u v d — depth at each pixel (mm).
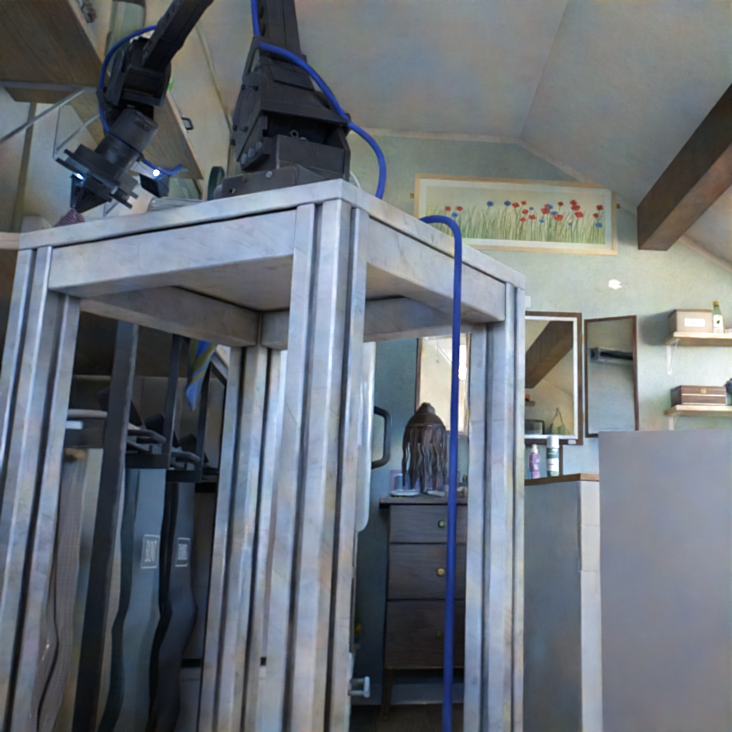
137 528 1487
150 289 1013
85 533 1240
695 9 3370
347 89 4420
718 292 4860
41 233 920
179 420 2063
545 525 3225
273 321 1144
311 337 778
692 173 4039
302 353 769
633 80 3946
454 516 816
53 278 902
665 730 1719
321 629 713
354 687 4171
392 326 1078
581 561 3041
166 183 1742
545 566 3192
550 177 4886
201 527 2016
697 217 4390
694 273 4868
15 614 840
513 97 4497
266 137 991
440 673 4237
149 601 1588
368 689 2170
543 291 4733
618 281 4799
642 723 1728
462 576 3906
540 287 4736
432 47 4054
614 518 1824
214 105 4267
